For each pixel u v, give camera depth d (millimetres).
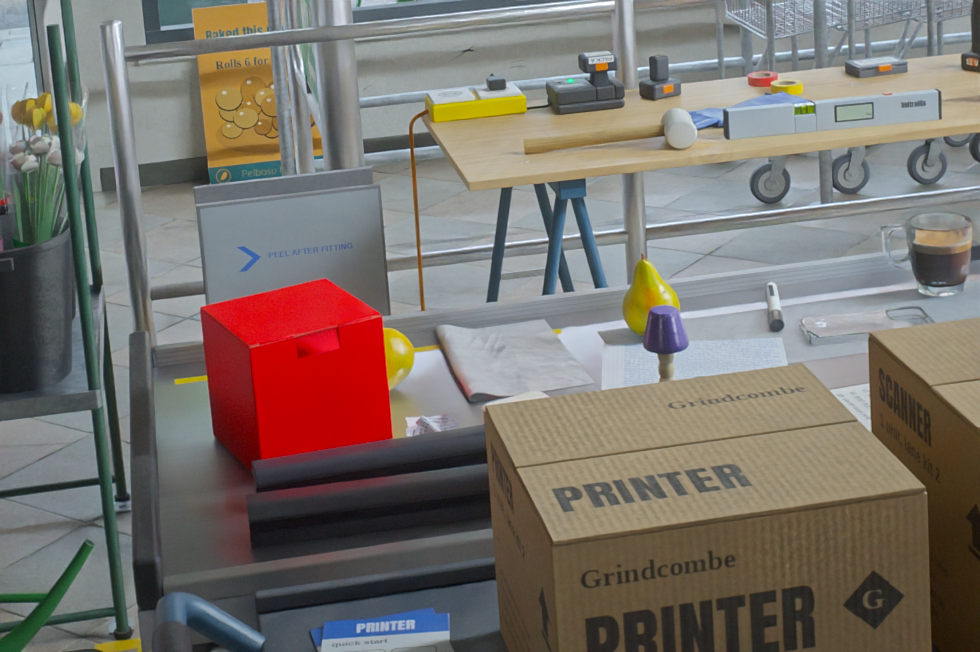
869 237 5320
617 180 6046
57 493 4039
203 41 3890
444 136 3723
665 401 1534
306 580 1760
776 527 1338
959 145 6133
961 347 1549
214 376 2079
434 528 1859
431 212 5849
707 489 1373
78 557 3214
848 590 1356
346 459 1935
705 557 1333
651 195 5859
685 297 2444
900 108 3567
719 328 2326
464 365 2242
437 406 2156
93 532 3843
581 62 3847
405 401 2177
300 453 1952
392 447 1949
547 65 6537
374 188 3628
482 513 1871
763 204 5686
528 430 1498
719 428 1475
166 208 6101
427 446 1952
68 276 3402
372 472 1952
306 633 1610
